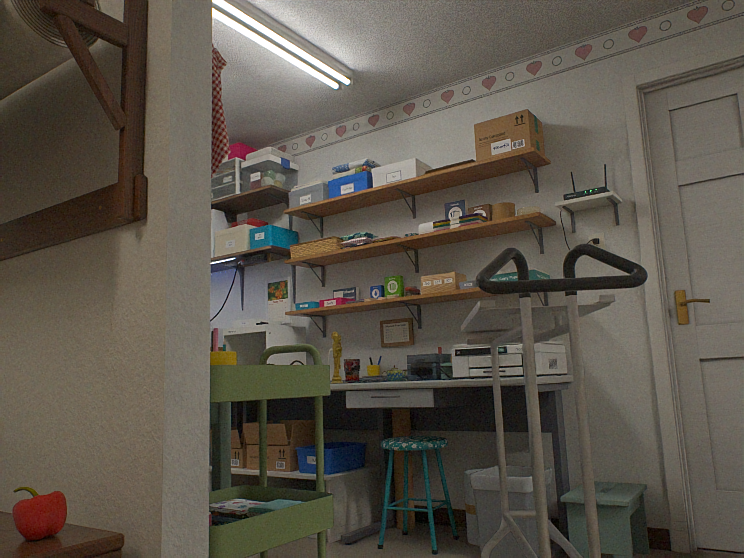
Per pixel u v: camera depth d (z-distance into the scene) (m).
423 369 2.962
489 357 2.674
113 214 1.179
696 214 2.695
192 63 1.207
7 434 1.350
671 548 2.538
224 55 3.044
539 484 1.440
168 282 1.096
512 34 2.953
